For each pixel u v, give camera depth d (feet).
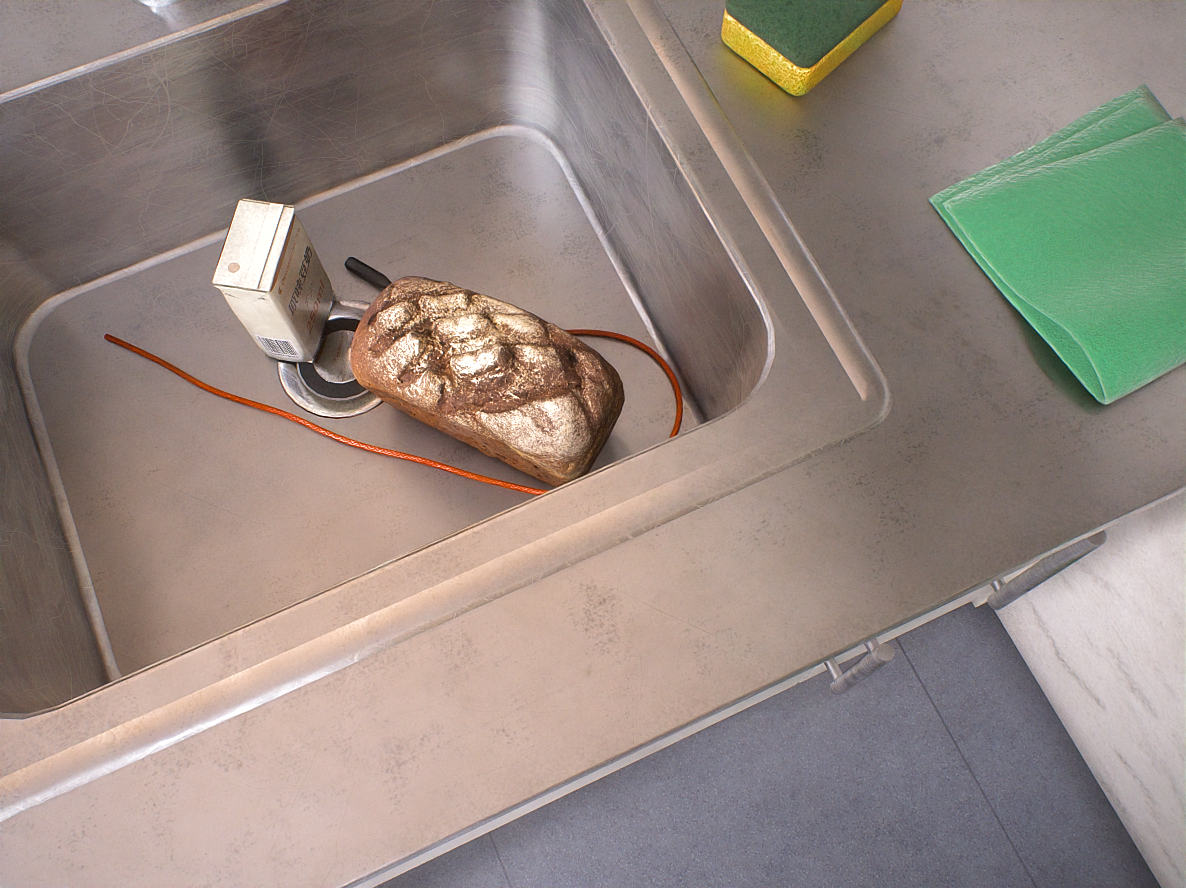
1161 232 1.895
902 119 2.022
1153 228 1.900
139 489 2.382
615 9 2.115
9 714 1.665
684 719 1.643
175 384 2.470
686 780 4.371
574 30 2.249
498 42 2.460
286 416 2.424
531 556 1.724
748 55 2.051
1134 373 1.778
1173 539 3.216
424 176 2.656
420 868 4.272
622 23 2.103
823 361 1.841
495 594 1.708
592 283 2.543
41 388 2.472
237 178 2.487
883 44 2.083
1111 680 3.904
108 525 2.354
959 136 2.006
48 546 2.238
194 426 2.432
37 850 1.594
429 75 2.469
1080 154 1.960
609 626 1.695
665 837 4.296
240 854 1.587
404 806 1.606
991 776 4.356
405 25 2.322
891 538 1.737
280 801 1.612
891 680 4.497
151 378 2.476
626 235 2.445
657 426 2.412
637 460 1.784
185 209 2.500
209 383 2.469
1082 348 1.781
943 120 2.019
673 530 1.748
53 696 1.962
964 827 4.290
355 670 1.678
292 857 1.584
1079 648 4.029
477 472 2.381
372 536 2.334
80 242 2.451
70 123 2.177
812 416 1.806
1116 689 3.897
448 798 1.609
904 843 4.273
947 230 1.936
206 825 1.602
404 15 2.299
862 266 1.913
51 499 2.351
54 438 2.428
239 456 2.405
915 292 1.893
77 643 2.171
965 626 4.571
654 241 2.280
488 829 3.734
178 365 2.487
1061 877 4.220
